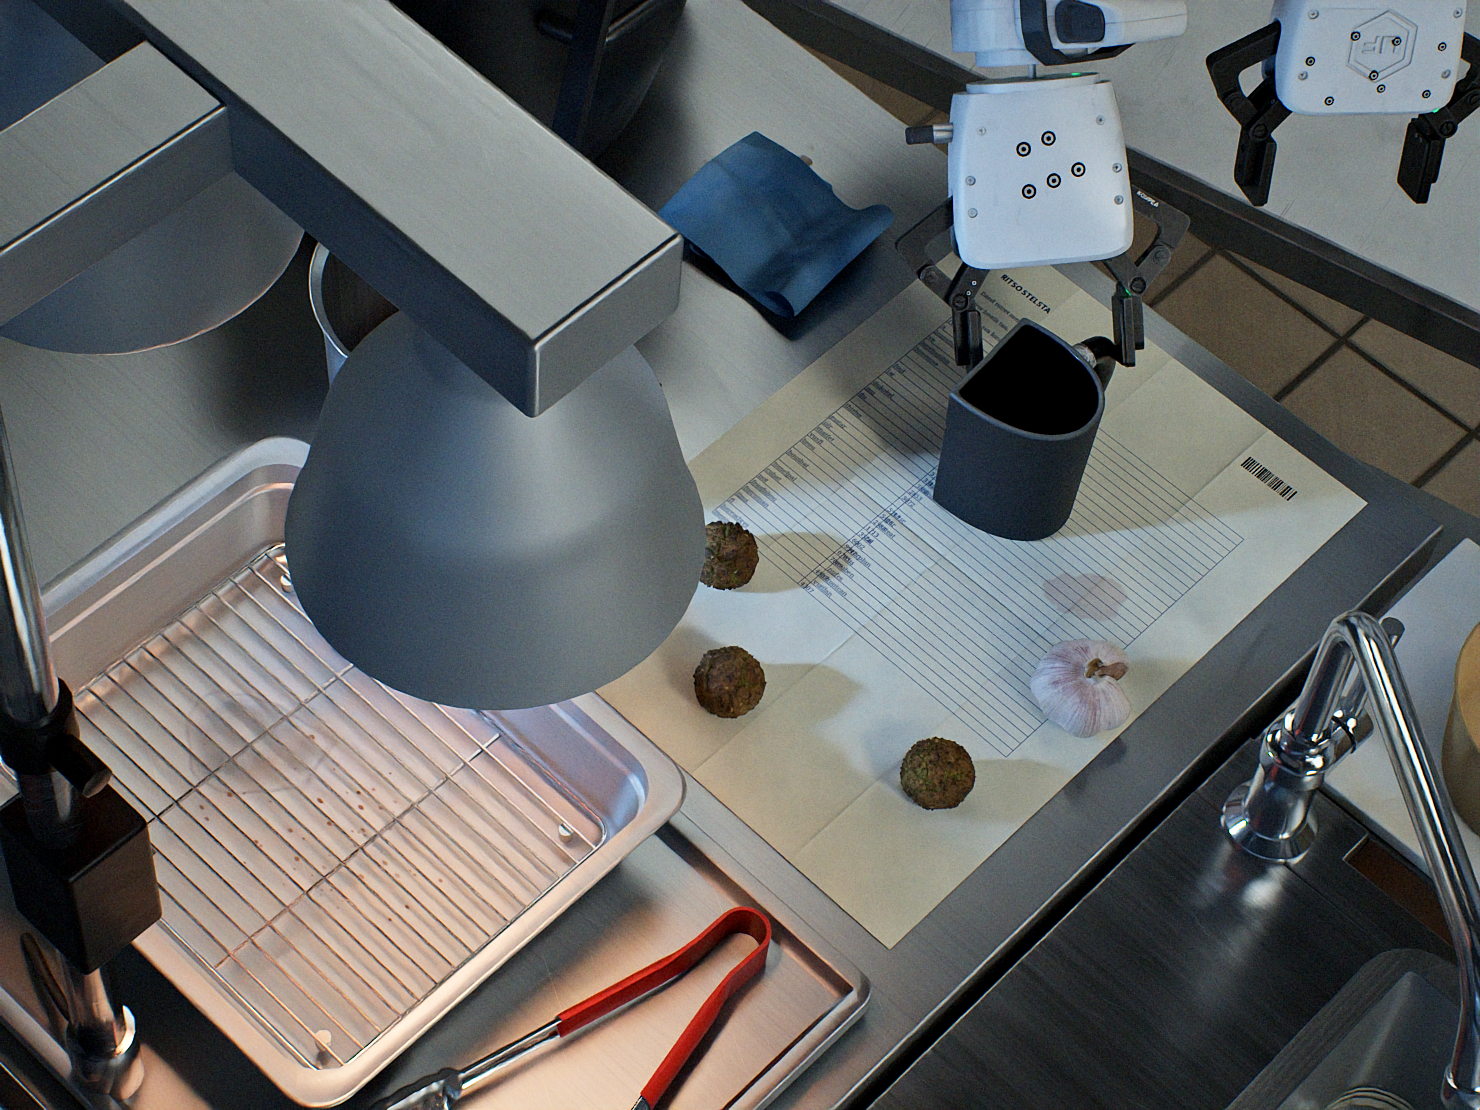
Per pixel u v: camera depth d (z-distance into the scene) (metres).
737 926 1.672
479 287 1.084
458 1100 1.613
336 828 1.696
